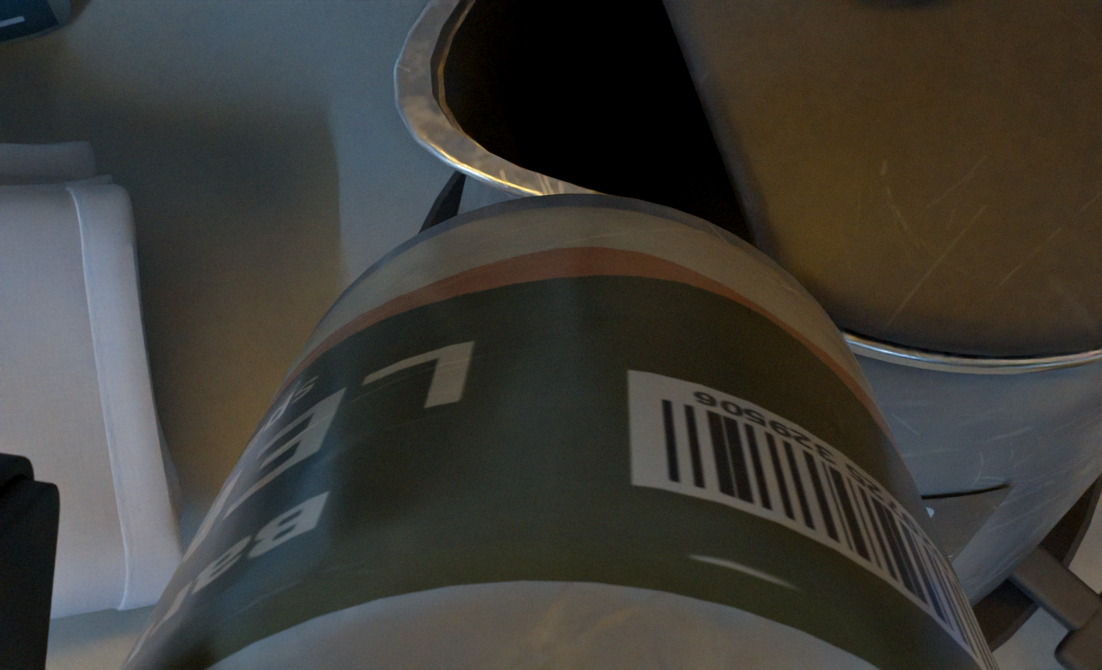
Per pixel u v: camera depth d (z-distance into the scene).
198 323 0.426
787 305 0.149
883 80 0.207
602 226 0.152
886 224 0.202
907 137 0.204
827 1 0.210
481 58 0.232
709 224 0.164
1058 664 0.406
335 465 0.106
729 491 0.097
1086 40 0.209
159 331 0.425
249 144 0.442
